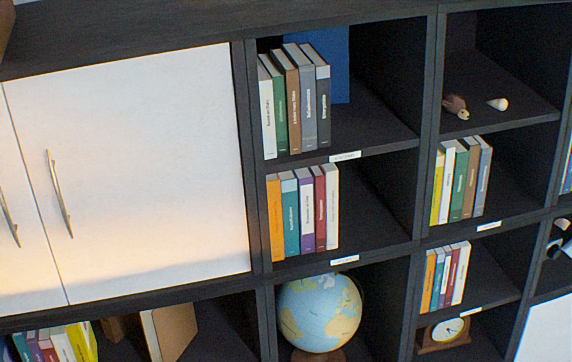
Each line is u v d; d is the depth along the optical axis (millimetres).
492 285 1541
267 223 1209
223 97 1070
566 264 1592
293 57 1130
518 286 1512
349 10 1039
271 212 1234
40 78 989
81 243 1167
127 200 1138
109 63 1000
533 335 1603
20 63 976
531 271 1455
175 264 1235
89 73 1002
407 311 1425
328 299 1508
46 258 1170
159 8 1142
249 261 1267
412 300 1409
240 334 1502
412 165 1241
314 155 1165
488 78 1381
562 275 1559
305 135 1161
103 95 1026
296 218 1259
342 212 1420
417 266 1355
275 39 1432
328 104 1139
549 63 1230
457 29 1505
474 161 1273
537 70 1281
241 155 1137
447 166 1266
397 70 1227
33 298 1213
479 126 1200
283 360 1742
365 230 1357
